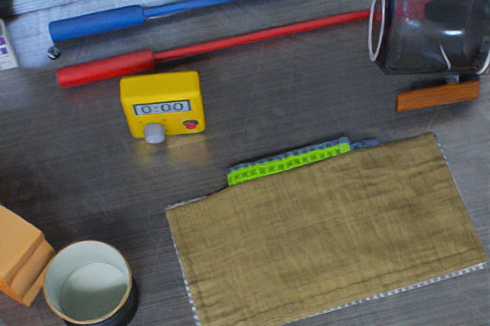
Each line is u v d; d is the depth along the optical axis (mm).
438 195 891
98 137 926
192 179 908
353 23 970
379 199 881
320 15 974
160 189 905
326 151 898
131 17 953
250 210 875
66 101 941
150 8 961
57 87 947
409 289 865
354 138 922
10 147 923
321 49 959
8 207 900
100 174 911
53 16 978
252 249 862
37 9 979
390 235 868
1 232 785
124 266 814
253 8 978
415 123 927
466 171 907
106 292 861
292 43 962
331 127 926
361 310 859
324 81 945
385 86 942
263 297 845
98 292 861
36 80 950
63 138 926
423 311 857
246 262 859
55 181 909
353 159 894
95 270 868
